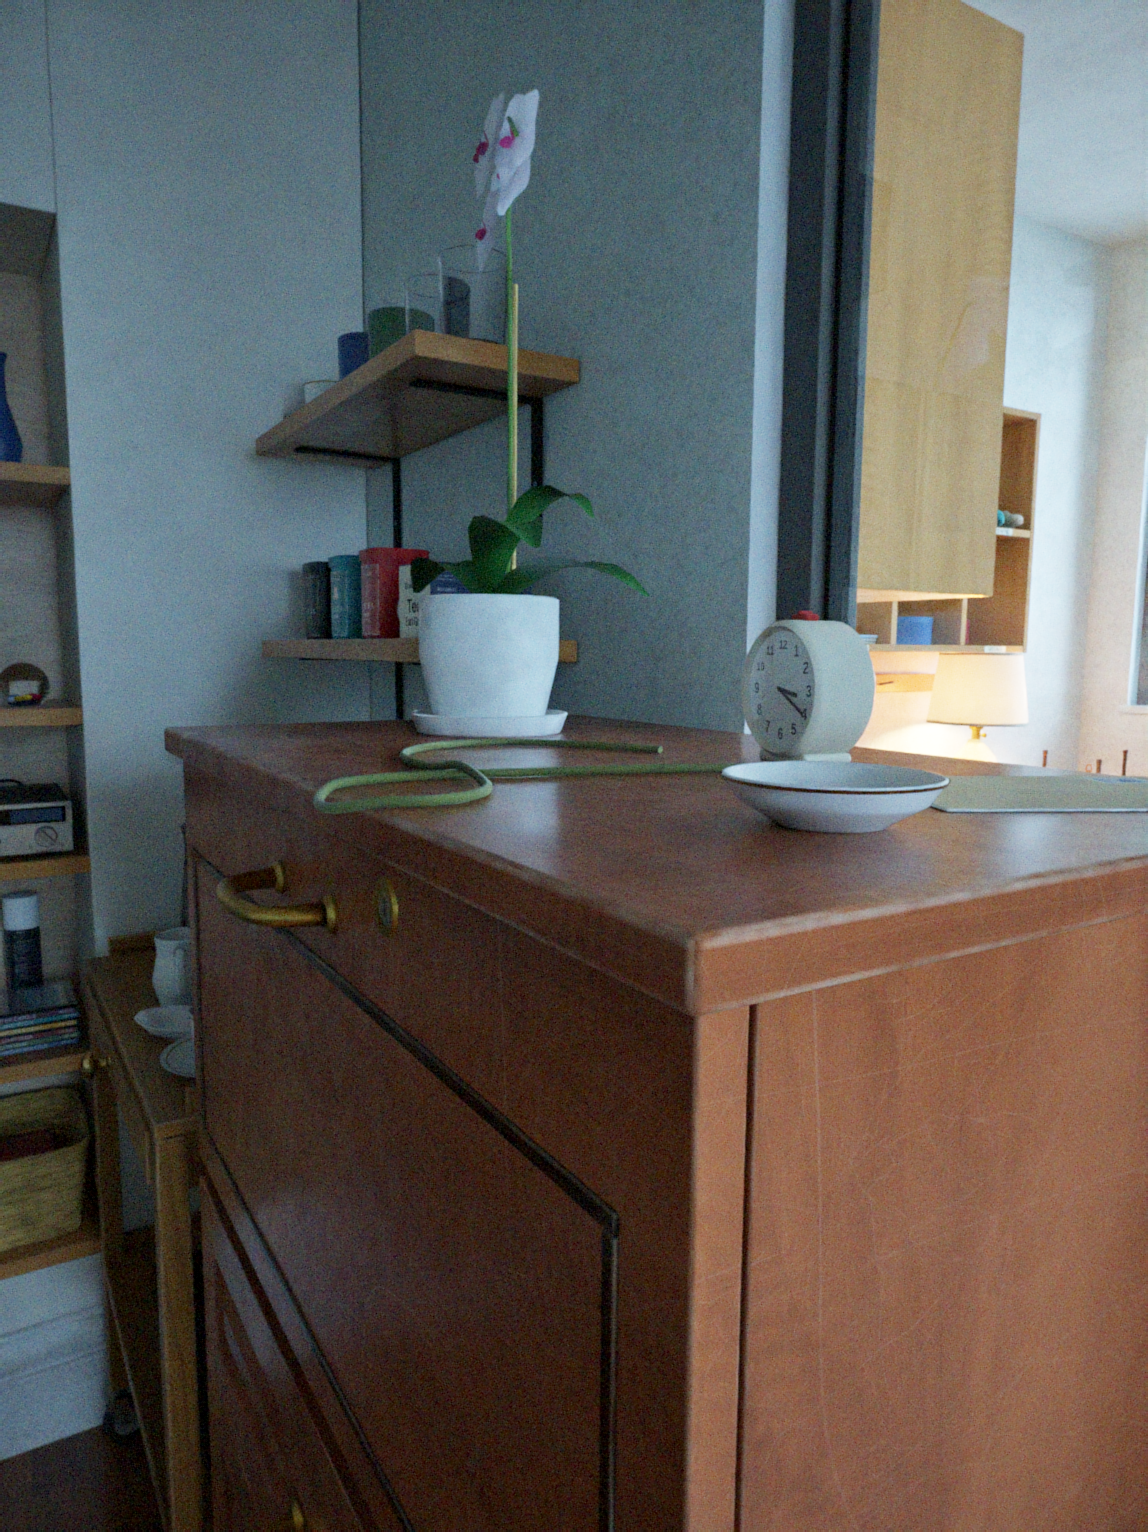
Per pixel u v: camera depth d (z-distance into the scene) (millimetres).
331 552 1632
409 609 1088
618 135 1002
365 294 1612
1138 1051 382
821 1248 299
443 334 998
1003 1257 349
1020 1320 359
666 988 256
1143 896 349
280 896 620
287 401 1571
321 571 1475
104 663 1475
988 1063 333
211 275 1494
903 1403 328
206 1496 1083
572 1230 330
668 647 979
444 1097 416
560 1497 348
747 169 847
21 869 1443
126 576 1477
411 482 1496
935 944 293
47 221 1409
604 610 1072
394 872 450
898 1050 308
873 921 278
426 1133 435
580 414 1090
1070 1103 361
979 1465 355
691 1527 285
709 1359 282
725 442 891
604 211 1030
